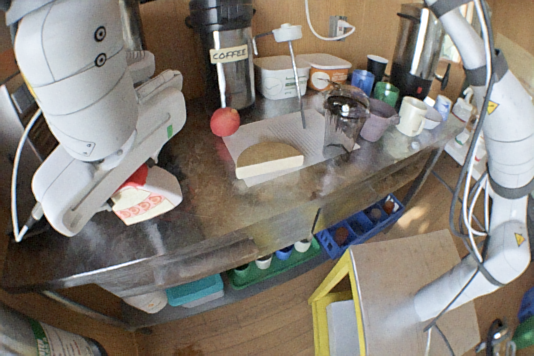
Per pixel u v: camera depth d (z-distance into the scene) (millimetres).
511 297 561
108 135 119
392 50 903
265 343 844
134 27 244
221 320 935
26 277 220
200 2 361
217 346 830
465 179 1532
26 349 102
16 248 261
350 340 639
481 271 181
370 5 681
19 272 221
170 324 899
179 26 534
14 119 211
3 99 171
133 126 145
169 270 332
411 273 422
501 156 126
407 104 473
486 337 440
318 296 809
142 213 264
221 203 377
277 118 577
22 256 252
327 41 760
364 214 979
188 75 660
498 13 798
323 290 729
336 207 453
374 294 403
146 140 203
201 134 536
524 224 133
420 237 492
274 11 608
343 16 653
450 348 236
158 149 255
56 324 329
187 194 393
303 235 479
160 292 738
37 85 59
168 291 673
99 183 166
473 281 198
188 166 450
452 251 436
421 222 1270
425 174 837
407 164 486
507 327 319
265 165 409
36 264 250
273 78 605
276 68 598
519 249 116
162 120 211
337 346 629
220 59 462
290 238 459
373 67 666
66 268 262
